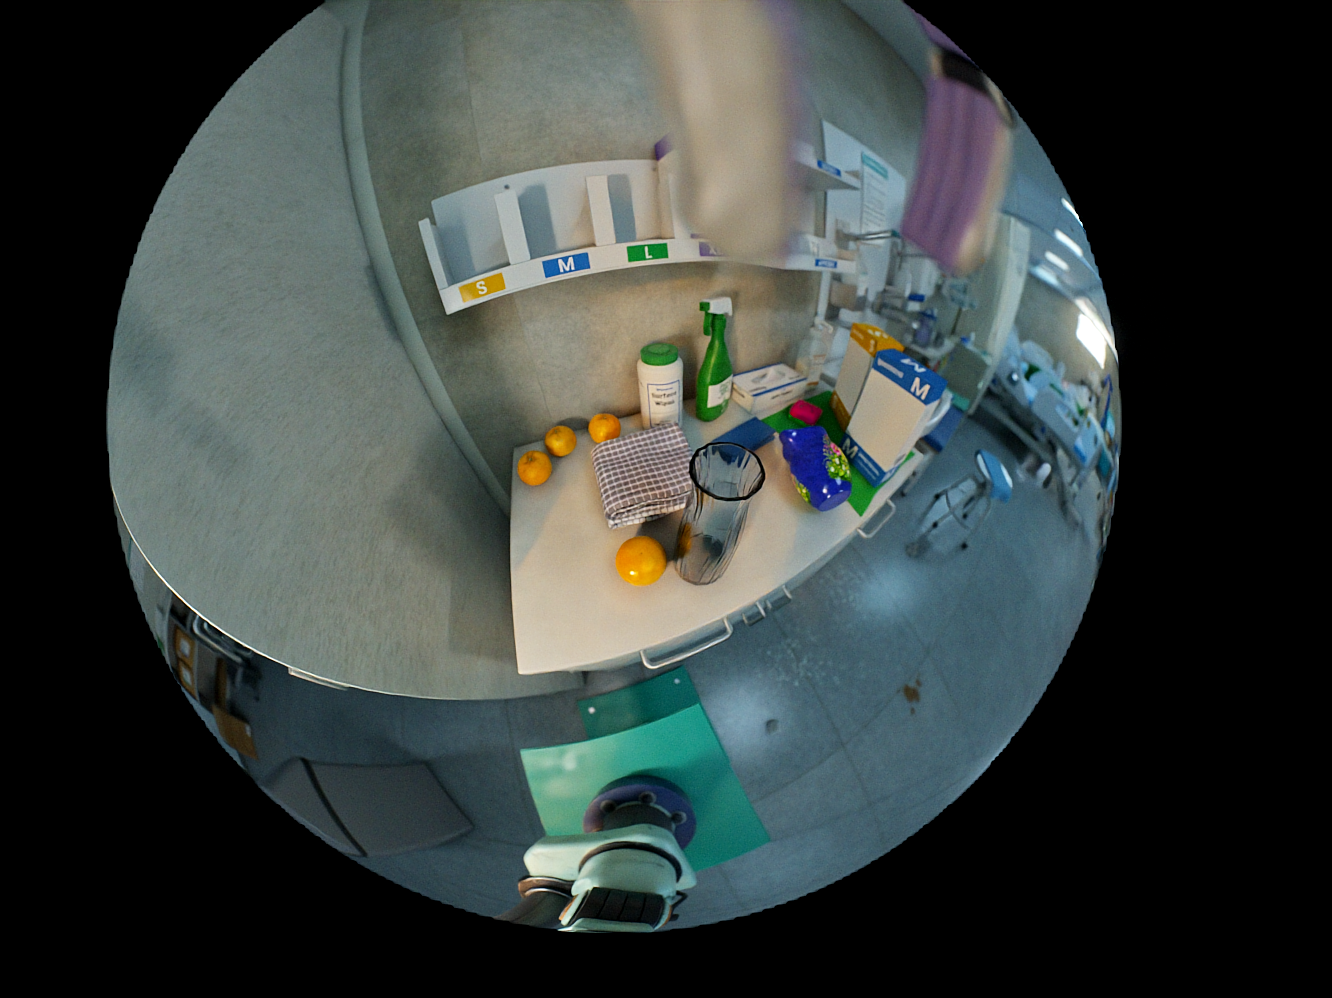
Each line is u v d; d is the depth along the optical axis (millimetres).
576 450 552
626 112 253
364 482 232
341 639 111
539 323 451
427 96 146
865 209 406
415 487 341
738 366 634
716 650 741
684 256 366
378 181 208
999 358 657
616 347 521
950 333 1117
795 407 508
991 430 931
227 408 63
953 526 668
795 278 518
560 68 178
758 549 316
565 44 144
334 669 84
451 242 319
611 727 546
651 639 249
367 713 411
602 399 583
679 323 524
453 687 210
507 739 495
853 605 685
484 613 389
